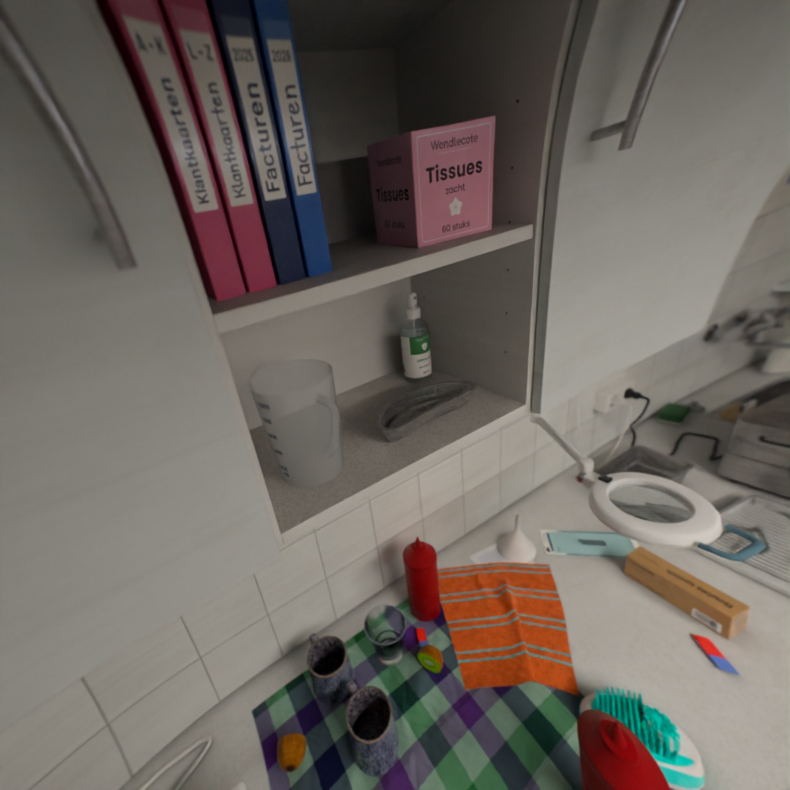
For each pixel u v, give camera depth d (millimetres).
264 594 935
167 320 354
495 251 641
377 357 858
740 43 606
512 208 593
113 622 420
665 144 614
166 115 376
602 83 519
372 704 880
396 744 836
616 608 1026
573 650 956
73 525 370
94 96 295
